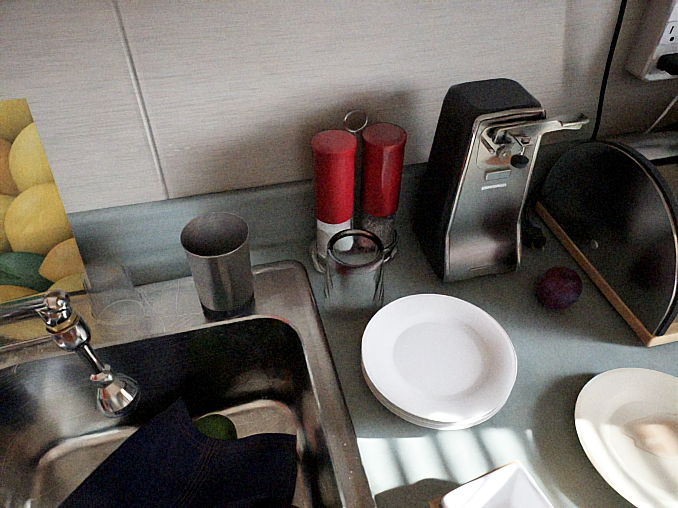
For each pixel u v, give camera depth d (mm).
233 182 731
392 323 644
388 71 677
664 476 539
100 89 607
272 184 747
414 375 599
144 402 737
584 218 727
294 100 672
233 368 739
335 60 651
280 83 653
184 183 714
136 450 718
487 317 645
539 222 824
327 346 652
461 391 585
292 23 609
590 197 708
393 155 644
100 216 699
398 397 570
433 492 533
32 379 661
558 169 764
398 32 647
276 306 698
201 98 642
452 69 698
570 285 663
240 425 766
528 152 636
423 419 560
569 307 703
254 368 749
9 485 660
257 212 751
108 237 719
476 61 699
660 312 625
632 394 601
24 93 591
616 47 738
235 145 694
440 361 612
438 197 695
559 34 703
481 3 649
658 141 660
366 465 552
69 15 551
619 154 646
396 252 769
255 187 742
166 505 673
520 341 664
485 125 595
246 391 777
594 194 700
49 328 476
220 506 628
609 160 663
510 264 733
